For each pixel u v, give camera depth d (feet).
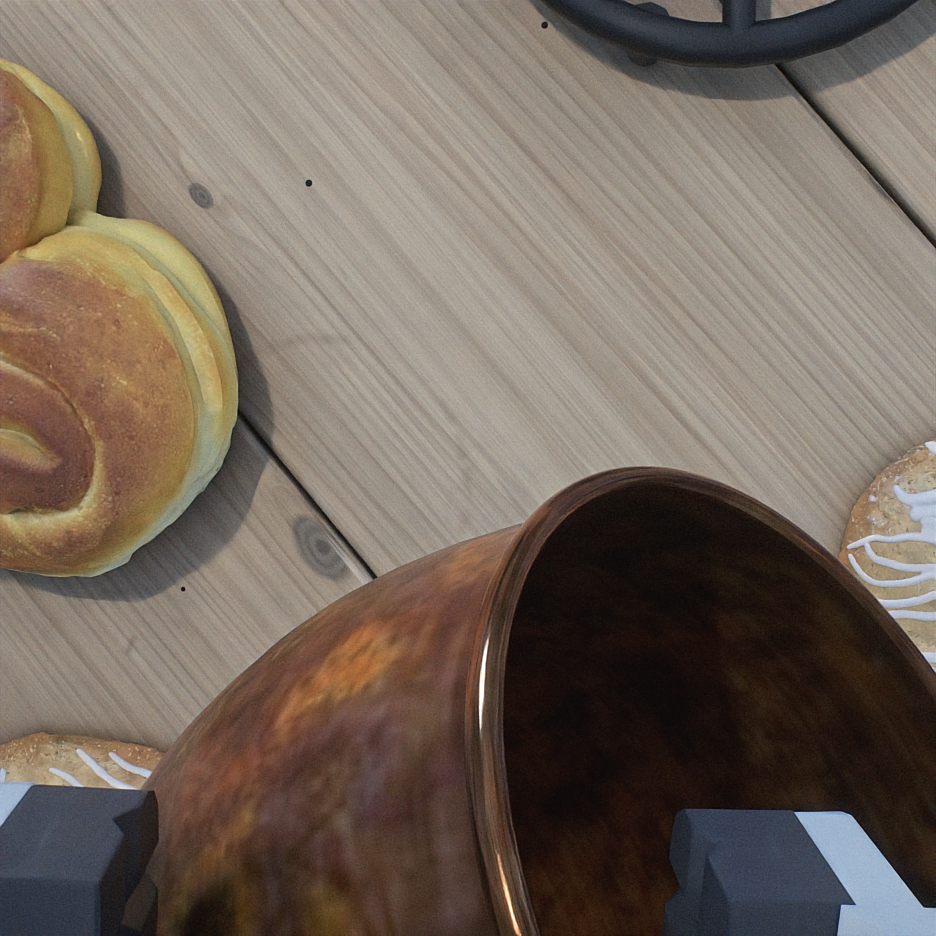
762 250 0.988
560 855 0.575
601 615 0.499
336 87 1.027
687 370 0.999
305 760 0.311
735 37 0.921
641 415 1.005
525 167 1.009
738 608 0.462
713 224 0.992
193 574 1.058
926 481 0.941
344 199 1.030
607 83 0.999
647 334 1.002
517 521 1.021
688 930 0.308
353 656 0.332
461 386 1.023
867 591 0.428
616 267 1.003
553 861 0.577
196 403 0.943
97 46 1.052
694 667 0.501
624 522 0.414
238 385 1.019
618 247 1.002
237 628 1.055
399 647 0.321
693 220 0.994
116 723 1.072
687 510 0.400
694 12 0.988
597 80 1.000
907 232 0.973
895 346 0.977
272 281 1.040
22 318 0.893
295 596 1.047
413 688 0.303
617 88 0.998
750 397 0.993
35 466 0.907
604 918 0.562
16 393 0.901
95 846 0.271
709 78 0.988
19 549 0.943
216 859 0.317
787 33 0.916
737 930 0.266
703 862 0.298
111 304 0.910
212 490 1.053
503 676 0.278
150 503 0.936
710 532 0.417
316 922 0.282
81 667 1.074
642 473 0.368
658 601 0.479
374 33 1.021
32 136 0.932
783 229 0.985
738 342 0.993
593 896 0.567
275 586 1.049
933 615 0.919
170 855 0.338
